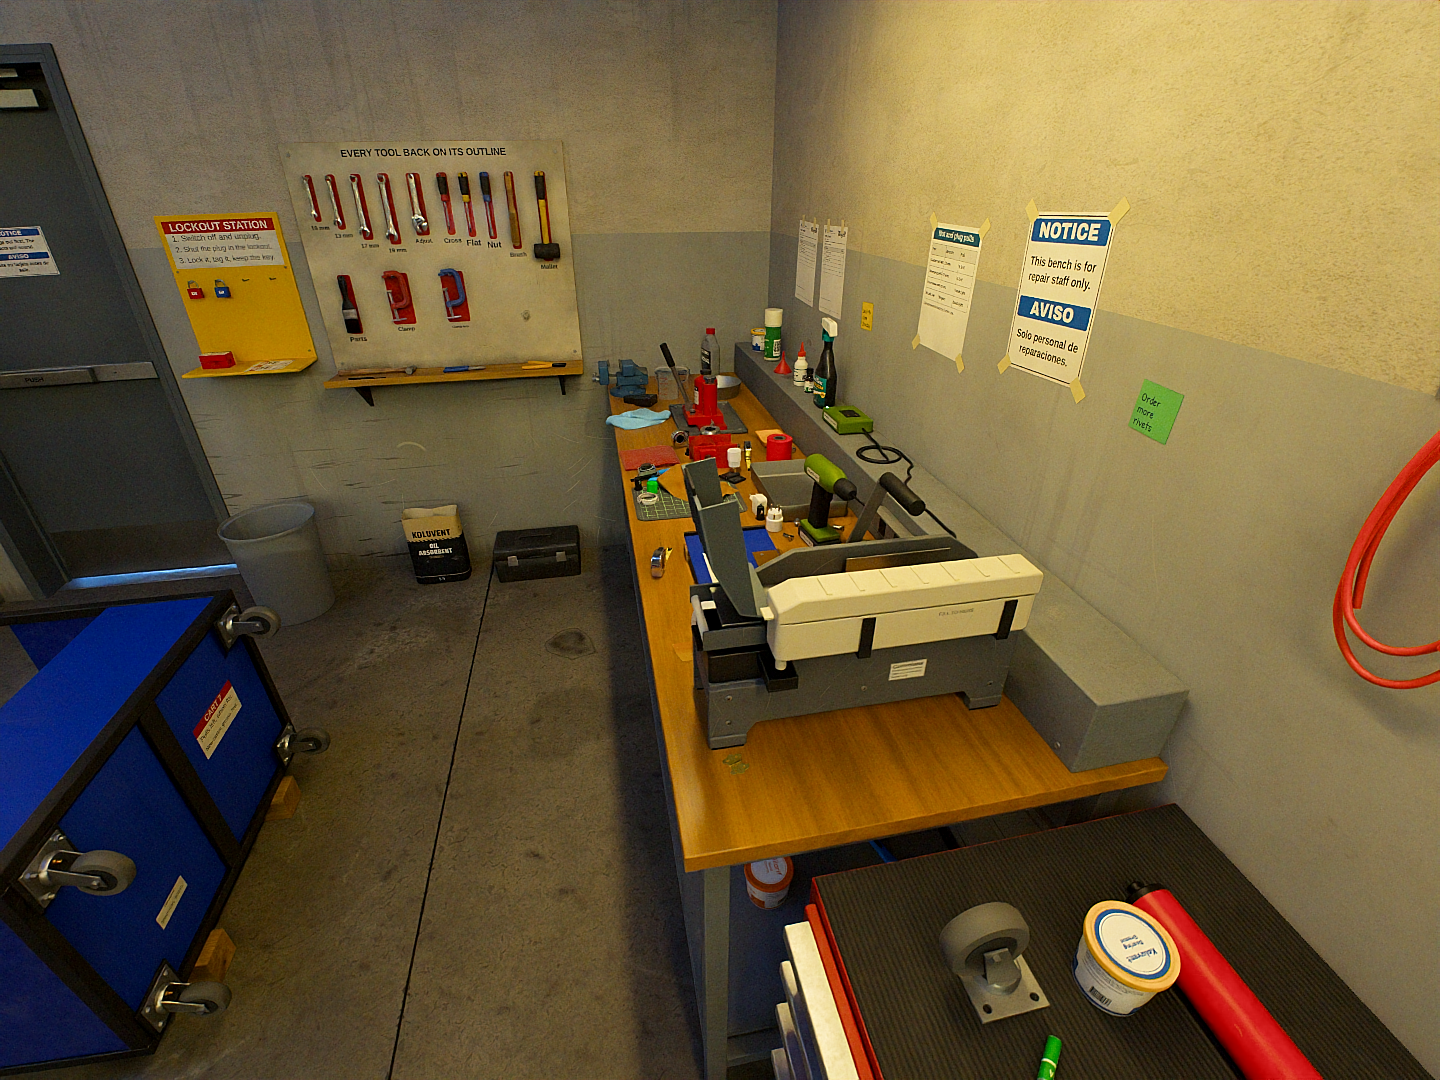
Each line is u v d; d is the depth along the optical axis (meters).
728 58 2.431
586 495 3.195
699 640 0.960
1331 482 0.704
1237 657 0.838
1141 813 0.924
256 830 1.743
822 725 1.031
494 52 2.284
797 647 0.840
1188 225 0.847
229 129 2.236
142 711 1.367
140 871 1.324
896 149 1.613
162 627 1.600
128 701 1.359
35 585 2.858
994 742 0.996
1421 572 0.626
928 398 1.583
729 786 0.925
